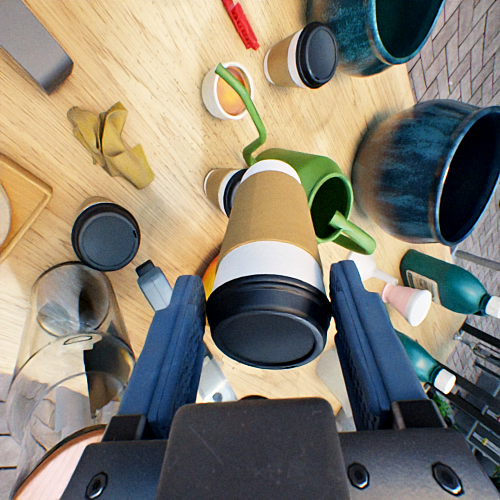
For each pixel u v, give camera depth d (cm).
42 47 25.2
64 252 37.8
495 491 6.2
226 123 44.1
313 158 40.1
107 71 34.6
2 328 36.8
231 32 40.6
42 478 18.0
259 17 42.0
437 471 6.4
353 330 10.9
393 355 9.8
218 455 5.0
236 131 45.3
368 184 55.2
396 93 61.4
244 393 64.0
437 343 114.6
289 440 5.1
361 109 57.6
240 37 41.2
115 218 29.9
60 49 25.7
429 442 6.8
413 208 49.4
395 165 49.4
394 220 52.9
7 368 38.4
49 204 35.4
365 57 40.3
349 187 41.1
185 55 38.5
